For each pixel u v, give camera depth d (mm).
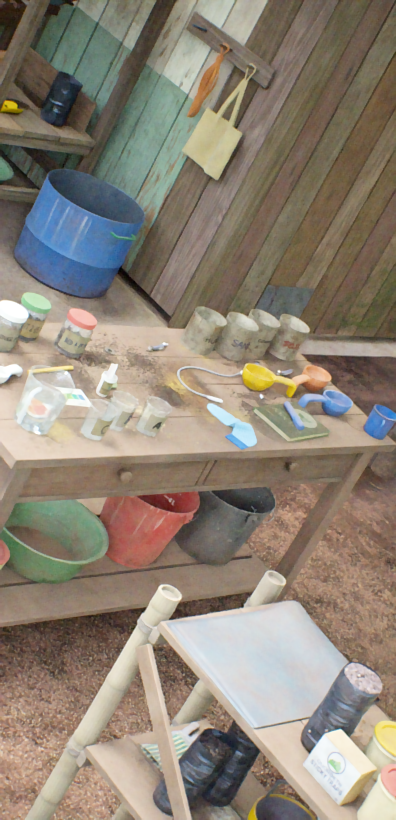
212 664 2913
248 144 6195
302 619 3162
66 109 6553
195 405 4081
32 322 3904
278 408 4279
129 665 3042
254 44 6168
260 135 6149
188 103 6436
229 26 6266
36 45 7043
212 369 4341
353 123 6283
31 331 3919
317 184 6404
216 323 4433
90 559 4082
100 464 3620
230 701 2839
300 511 5622
